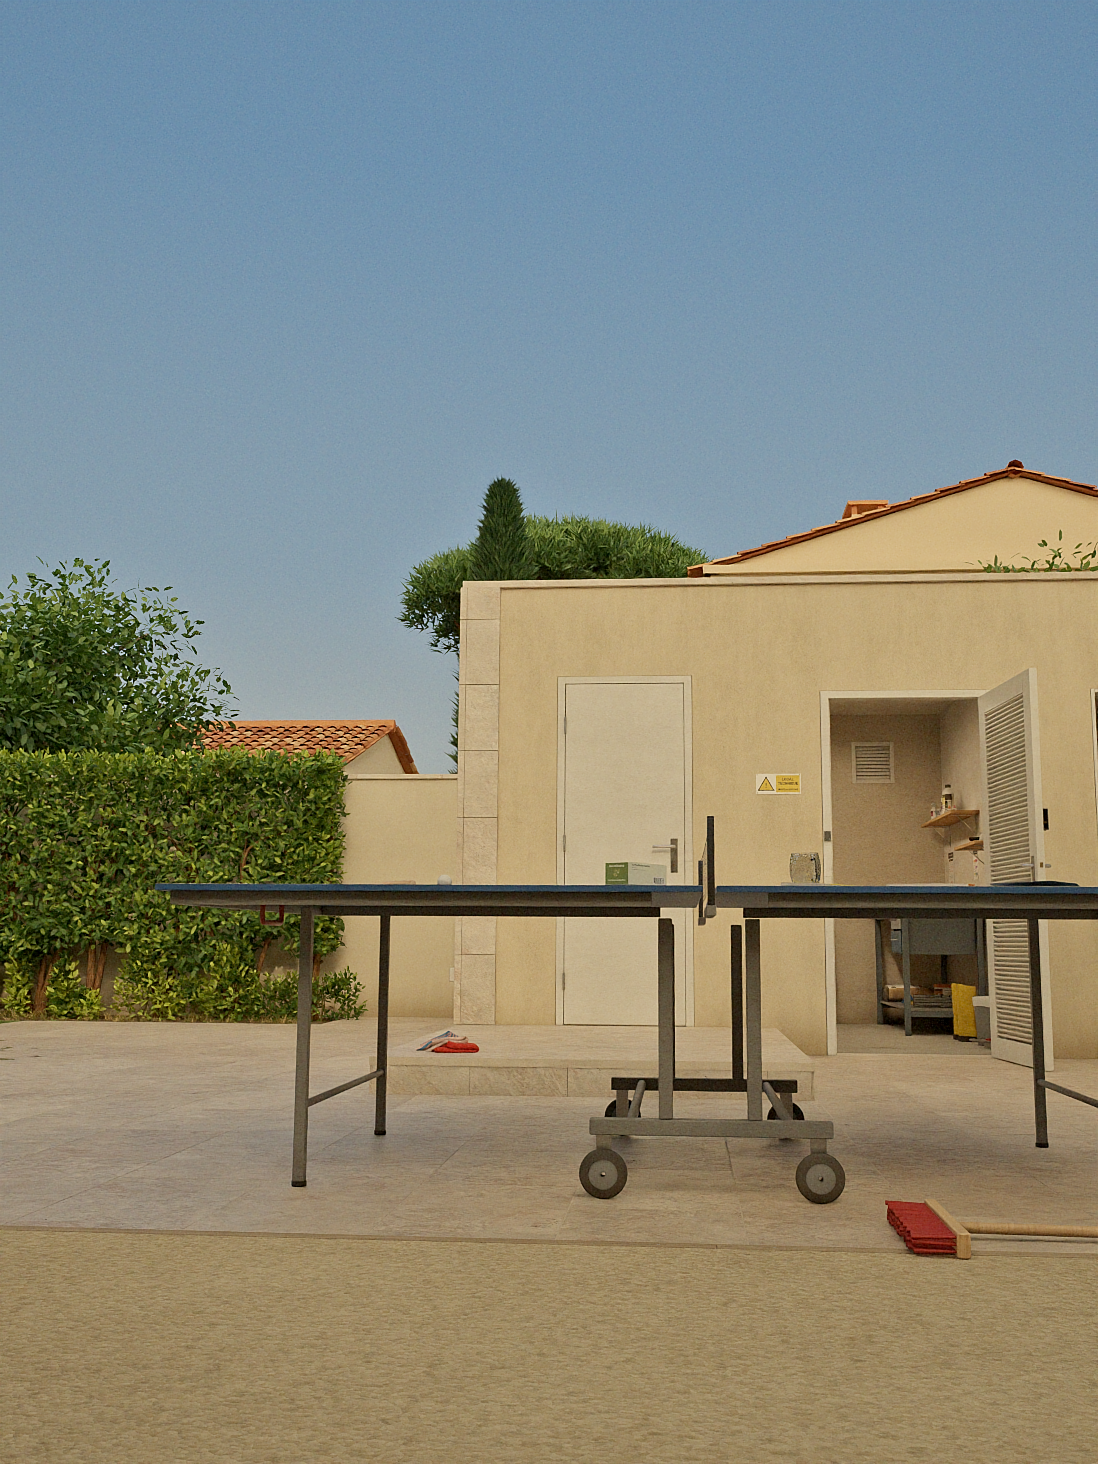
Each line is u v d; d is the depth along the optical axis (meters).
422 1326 2.326
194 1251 2.874
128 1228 3.100
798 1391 2.001
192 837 11.582
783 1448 1.774
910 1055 8.128
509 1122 4.975
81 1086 6.086
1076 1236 3.014
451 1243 2.968
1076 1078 6.783
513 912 4.919
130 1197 3.472
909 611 8.417
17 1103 5.441
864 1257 2.863
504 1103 5.562
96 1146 4.325
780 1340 2.258
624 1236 3.053
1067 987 8.022
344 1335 2.269
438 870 12.064
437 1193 3.559
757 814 8.320
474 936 8.320
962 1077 6.795
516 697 8.551
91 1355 2.149
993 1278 2.689
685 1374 2.076
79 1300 2.476
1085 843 8.130
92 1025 10.415
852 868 11.565
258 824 12.100
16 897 12.357
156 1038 9.091
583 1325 2.339
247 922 11.527
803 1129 3.496
